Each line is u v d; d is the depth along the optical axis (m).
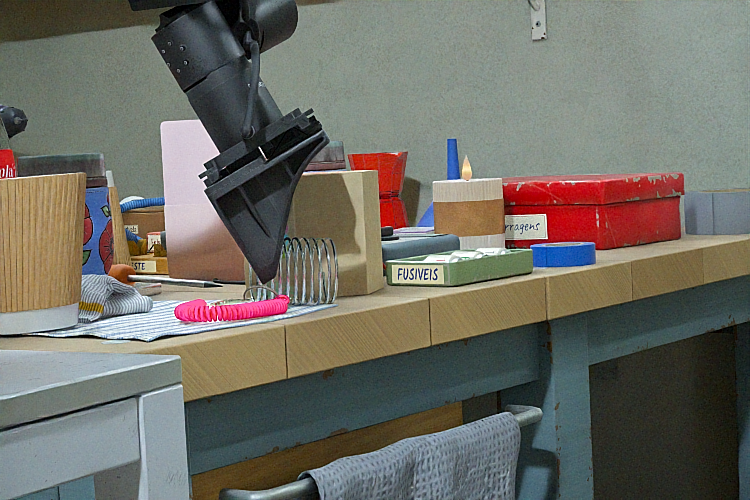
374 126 2.308
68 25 2.689
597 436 2.122
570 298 1.451
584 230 1.698
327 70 2.353
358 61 2.316
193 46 1.203
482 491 1.326
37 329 1.142
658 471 2.070
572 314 1.455
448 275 1.357
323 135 1.188
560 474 1.476
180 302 1.331
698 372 2.023
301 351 1.158
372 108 2.308
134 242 1.701
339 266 1.324
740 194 1.819
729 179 1.975
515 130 2.161
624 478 2.102
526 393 1.486
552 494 1.478
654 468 2.073
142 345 1.060
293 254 1.230
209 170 1.197
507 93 2.164
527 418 1.384
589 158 2.094
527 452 1.491
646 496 2.084
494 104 2.178
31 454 0.799
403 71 2.268
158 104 2.574
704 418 2.023
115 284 1.252
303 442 1.212
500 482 1.339
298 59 2.385
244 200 1.206
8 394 0.785
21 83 2.775
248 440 1.164
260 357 1.122
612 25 2.057
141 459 0.873
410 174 2.276
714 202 1.830
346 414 1.253
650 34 2.025
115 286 1.254
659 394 2.060
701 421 2.026
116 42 2.621
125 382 0.859
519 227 1.758
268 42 1.263
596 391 2.117
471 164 2.210
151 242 1.735
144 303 1.261
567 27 2.098
